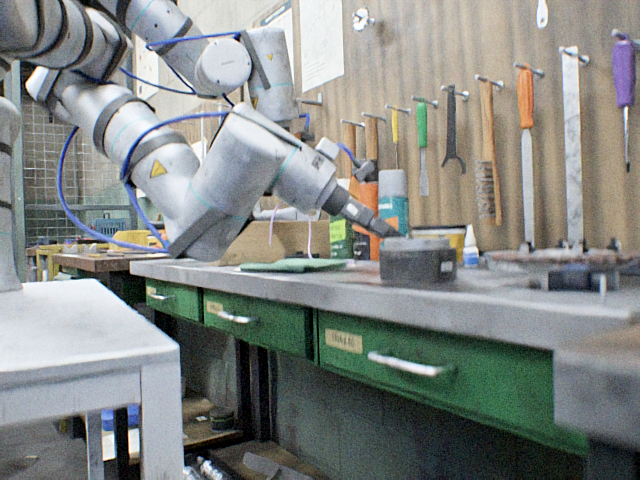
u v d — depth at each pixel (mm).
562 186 917
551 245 938
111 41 877
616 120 836
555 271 555
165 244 787
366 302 673
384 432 1365
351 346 757
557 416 263
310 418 1661
